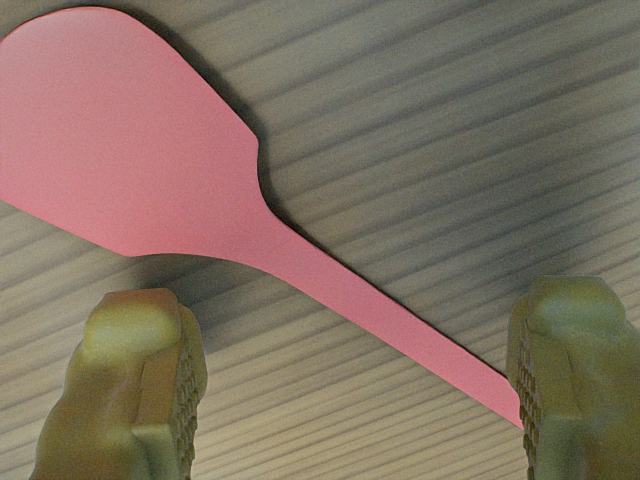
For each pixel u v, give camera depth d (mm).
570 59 132
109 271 143
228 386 167
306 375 169
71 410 107
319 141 134
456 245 153
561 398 103
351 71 127
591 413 99
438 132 137
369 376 172
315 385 171
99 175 124
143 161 124
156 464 104
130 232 131
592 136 143
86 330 120
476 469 202
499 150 141
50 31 109
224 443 178
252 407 172
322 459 188
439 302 162
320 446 185
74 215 128
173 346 122
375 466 194
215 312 154
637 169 149
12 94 114
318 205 142
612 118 141
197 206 130
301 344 163
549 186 148
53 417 106
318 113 131
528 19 126
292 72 125
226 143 124
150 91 117
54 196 125
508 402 184
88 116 118
